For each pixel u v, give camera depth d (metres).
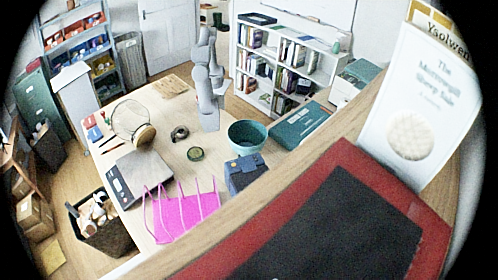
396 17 1.156
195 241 0.205
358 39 1.539
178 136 1.006
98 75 2.323
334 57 1.550
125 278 0.165
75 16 1.799
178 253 0.194
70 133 2.225
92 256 1.305
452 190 0.241
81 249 1.320
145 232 0.696
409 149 0.226
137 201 0.758
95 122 1.049
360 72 1.155
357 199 0.208
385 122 0.241
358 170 0.251
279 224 0.206
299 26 1.909
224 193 0.833
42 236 1.226
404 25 0.159
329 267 0.159
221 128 1.073
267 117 2.538
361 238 0.177
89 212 1.120
